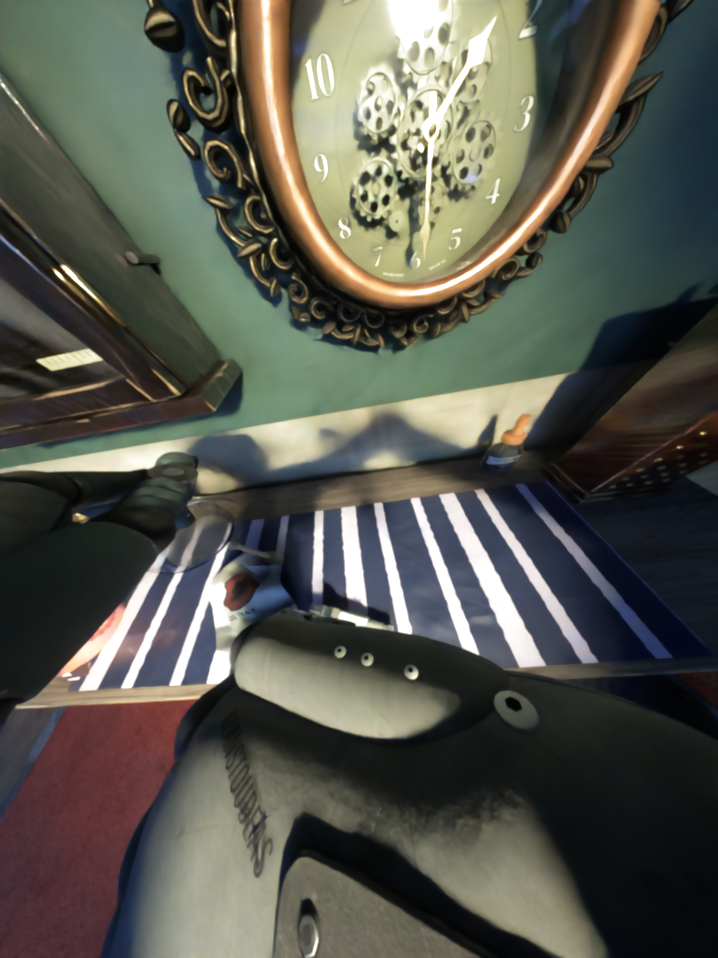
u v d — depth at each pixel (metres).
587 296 0.204
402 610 0.254
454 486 0.368
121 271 0.137
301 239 0.118
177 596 0.310
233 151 0.113
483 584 0.259
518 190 0.124
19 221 0.096
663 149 0.139
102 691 0.247
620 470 0.248
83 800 0.645
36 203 0.103
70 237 0.113
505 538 0.293
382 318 0.186
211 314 0.195
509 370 0.264
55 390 0.155
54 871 0.569
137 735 0.724
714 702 0.587
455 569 0.276
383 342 0.204
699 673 0.625
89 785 0.664
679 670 0.190
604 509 0.300
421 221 0.129
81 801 0.644
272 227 0.137
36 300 0.108
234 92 0.099
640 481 0.271
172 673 0.248
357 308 0.175
